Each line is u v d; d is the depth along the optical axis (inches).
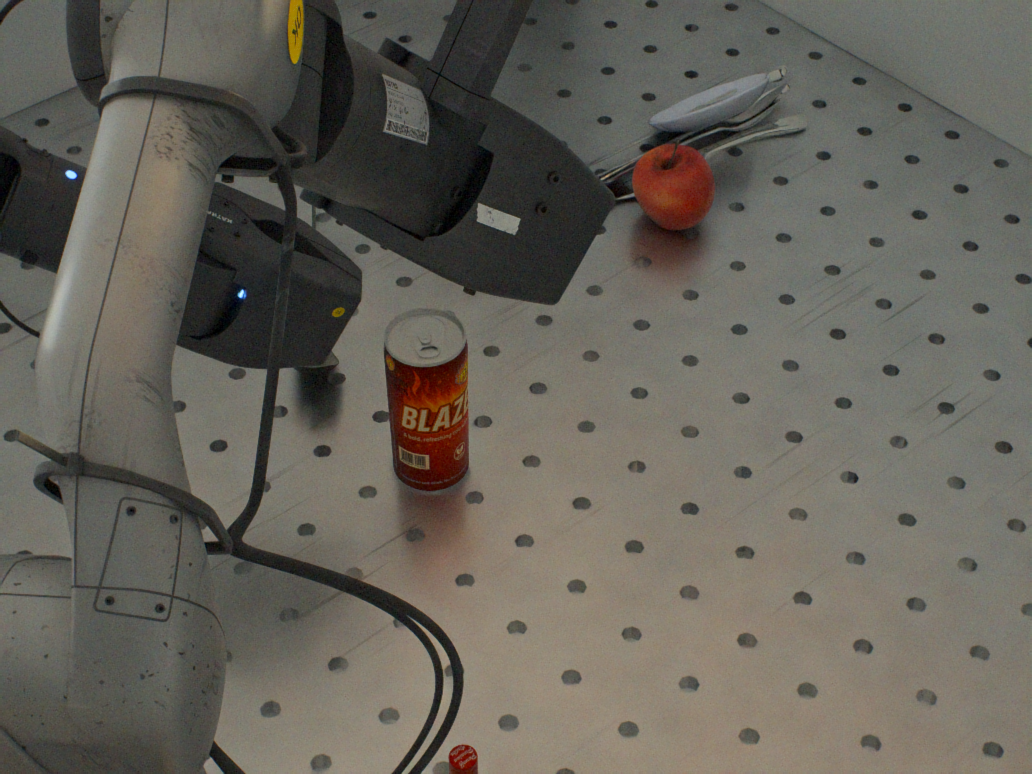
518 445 49.97
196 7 23.57
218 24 23.53
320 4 27.42
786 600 46.15
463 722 43.48
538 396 51.33
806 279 54.91
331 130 28.60
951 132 60.31
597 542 47.50
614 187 57.74
